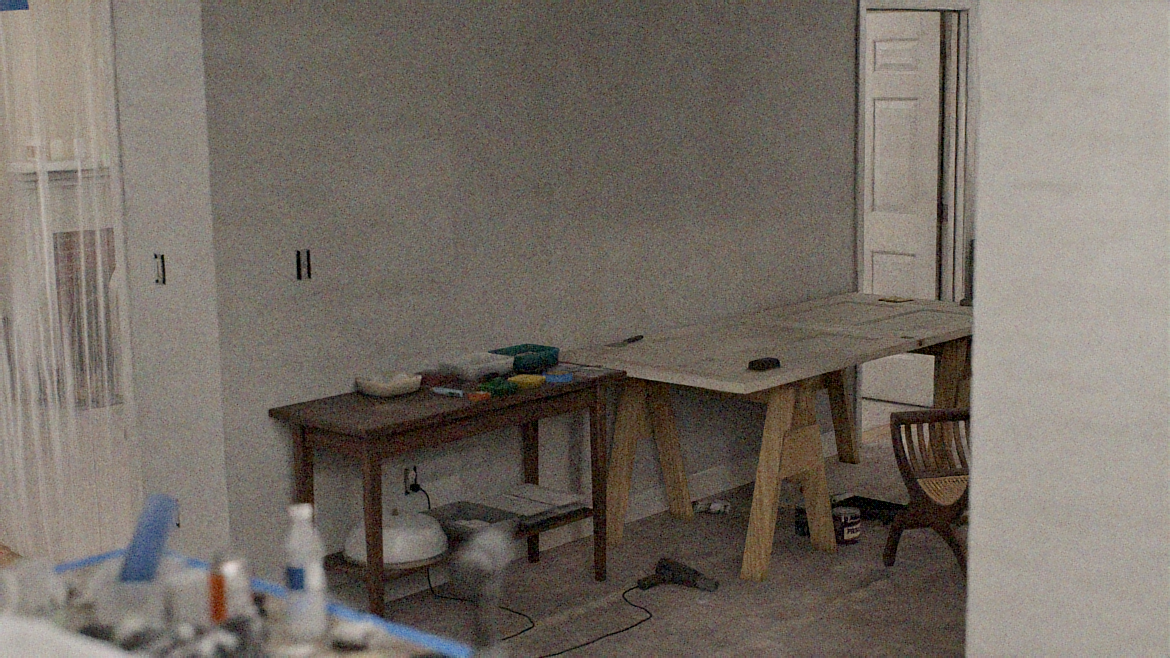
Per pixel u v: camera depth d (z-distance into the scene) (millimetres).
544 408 5551
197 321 5134
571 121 6146
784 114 7135
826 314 6978
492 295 5928
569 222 6192
